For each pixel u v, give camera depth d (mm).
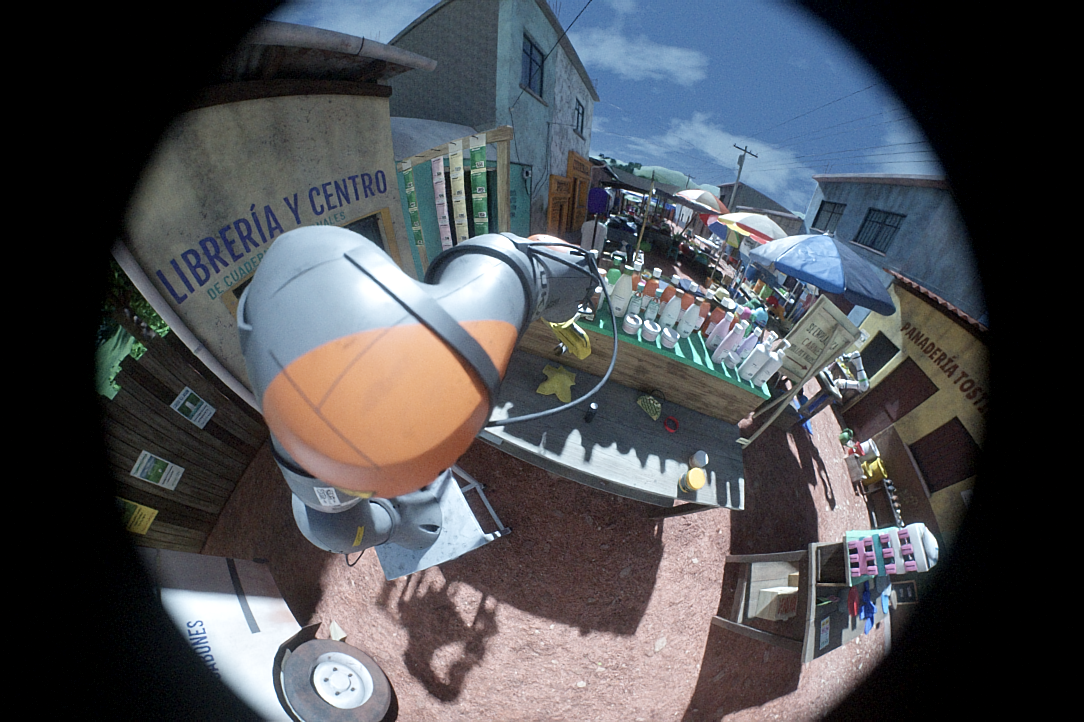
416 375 77
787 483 997
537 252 206
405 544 371
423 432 75
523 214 3241
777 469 1135
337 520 172
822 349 623
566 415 791
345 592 459
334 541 151
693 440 707
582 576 850
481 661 381
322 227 61
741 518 930
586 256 329
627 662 358
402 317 79
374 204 1025
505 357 142
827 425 1329
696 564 782
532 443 710
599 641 505
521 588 790
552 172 3490
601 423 771
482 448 1436
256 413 863
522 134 1976
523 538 1025
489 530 1045
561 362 959
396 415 67
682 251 5176
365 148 633
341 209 790
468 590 740
